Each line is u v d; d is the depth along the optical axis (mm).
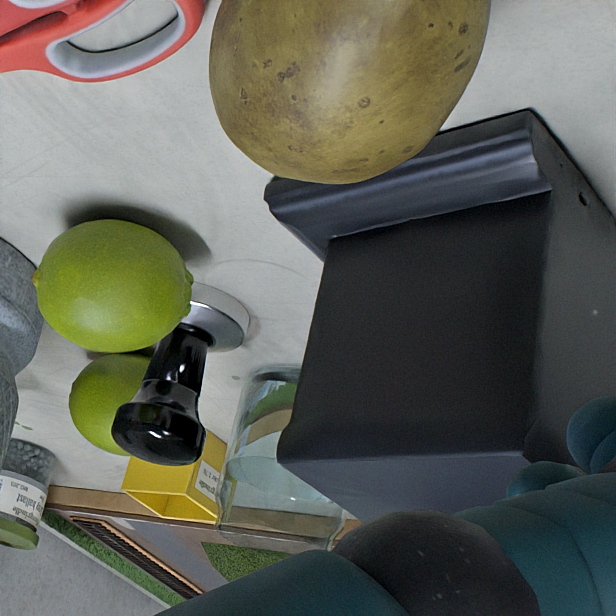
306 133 270
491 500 339
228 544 849
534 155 330
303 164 283
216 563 861
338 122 264
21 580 1109
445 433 323
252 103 275
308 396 371
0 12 358
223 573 860
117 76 368
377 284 372
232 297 513
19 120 433
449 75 261
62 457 859
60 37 359
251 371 586
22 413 786
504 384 316
